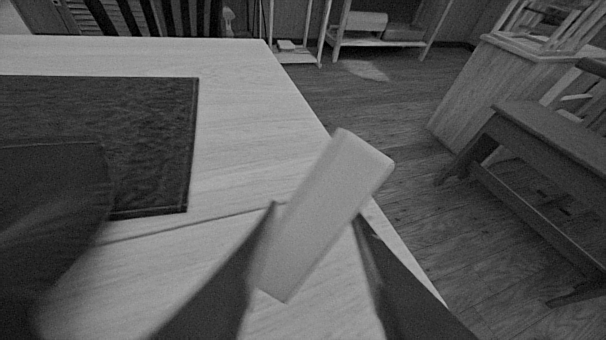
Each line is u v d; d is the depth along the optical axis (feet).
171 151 1.064
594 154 2.729
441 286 3.199
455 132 5.257
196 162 1.056
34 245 0.586
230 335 0.247
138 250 0.759
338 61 8.455
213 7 2.818
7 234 0.620
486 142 3.872
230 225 0.863
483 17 10.862
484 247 3.729
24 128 1.045
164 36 6.142
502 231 4.002
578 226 4.315
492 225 4.065
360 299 0.743
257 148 1.174
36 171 0.881
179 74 1.589
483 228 3.994
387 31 8.356
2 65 1.390
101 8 2.246
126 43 1.818
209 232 0.833
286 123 1.355
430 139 5.692
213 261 0.766
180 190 0.924
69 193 0.823
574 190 2.755
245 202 0.941
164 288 0.694
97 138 1.039
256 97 1.512
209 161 1.071
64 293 0.654
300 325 0.673
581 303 3.290
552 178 2.920
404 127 5.919
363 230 0.410
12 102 1.155
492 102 4.474
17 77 1.304
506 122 3.272
